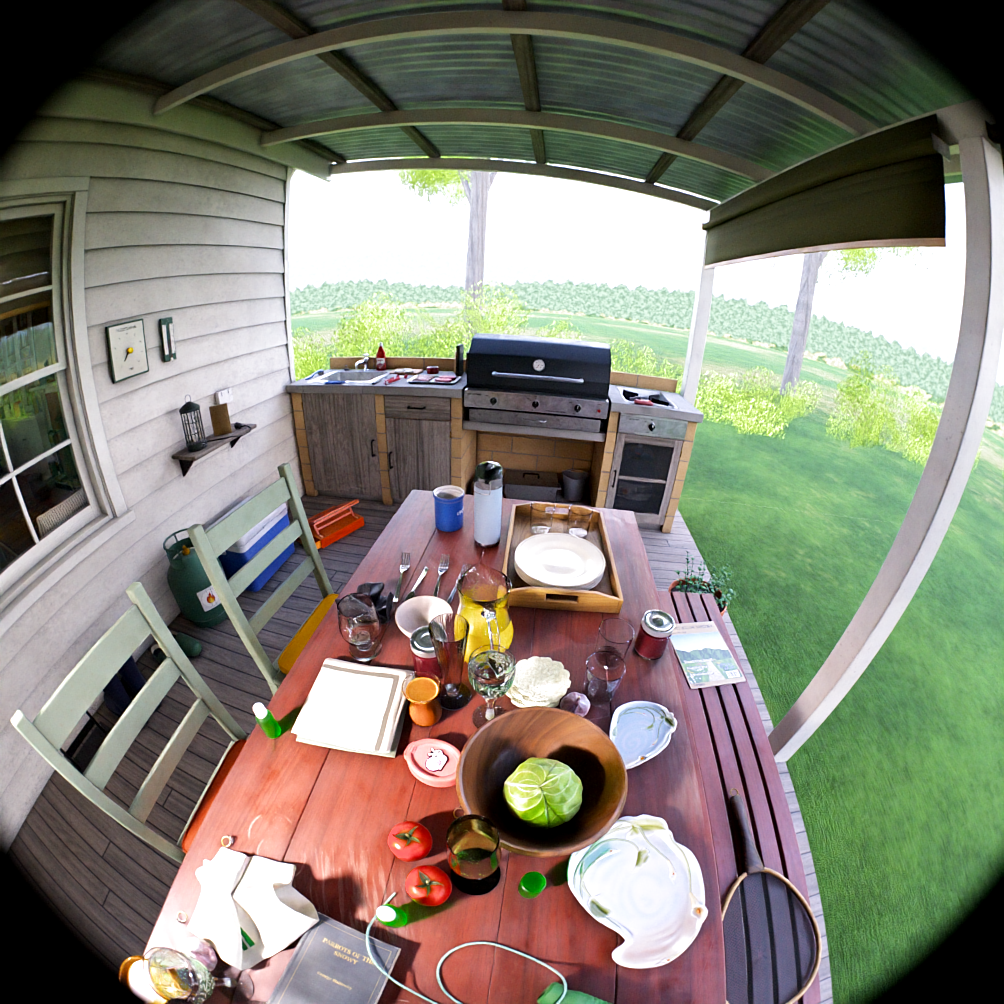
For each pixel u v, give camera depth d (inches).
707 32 22.77
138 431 54.65
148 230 43.57
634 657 33.76
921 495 27.70
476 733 22.60
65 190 21.78
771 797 29.08
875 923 17.53
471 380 98.17
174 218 48.61
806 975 10.63
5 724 19.93
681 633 51.33
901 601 30.42
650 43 26.00
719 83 33.14
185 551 61.80
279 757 22.37
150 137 32.70
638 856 17.99
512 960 12.43
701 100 40.62
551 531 51.62
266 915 11.19
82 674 16.49
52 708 12.89
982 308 16.68
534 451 126.03
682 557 99.32
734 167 56.37
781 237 51.91
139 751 38.67
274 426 99.42
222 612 66.83
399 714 26.53
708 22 20.88
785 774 45.30
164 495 63.12
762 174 55.74
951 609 74.21
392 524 51.52
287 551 88.43
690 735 26.29
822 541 109.07
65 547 39.31
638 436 98.05
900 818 31.24
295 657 41.64
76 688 15.59
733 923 18.23
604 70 39.14
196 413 69.63
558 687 29.07
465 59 39.77
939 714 46.12
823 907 24.07
